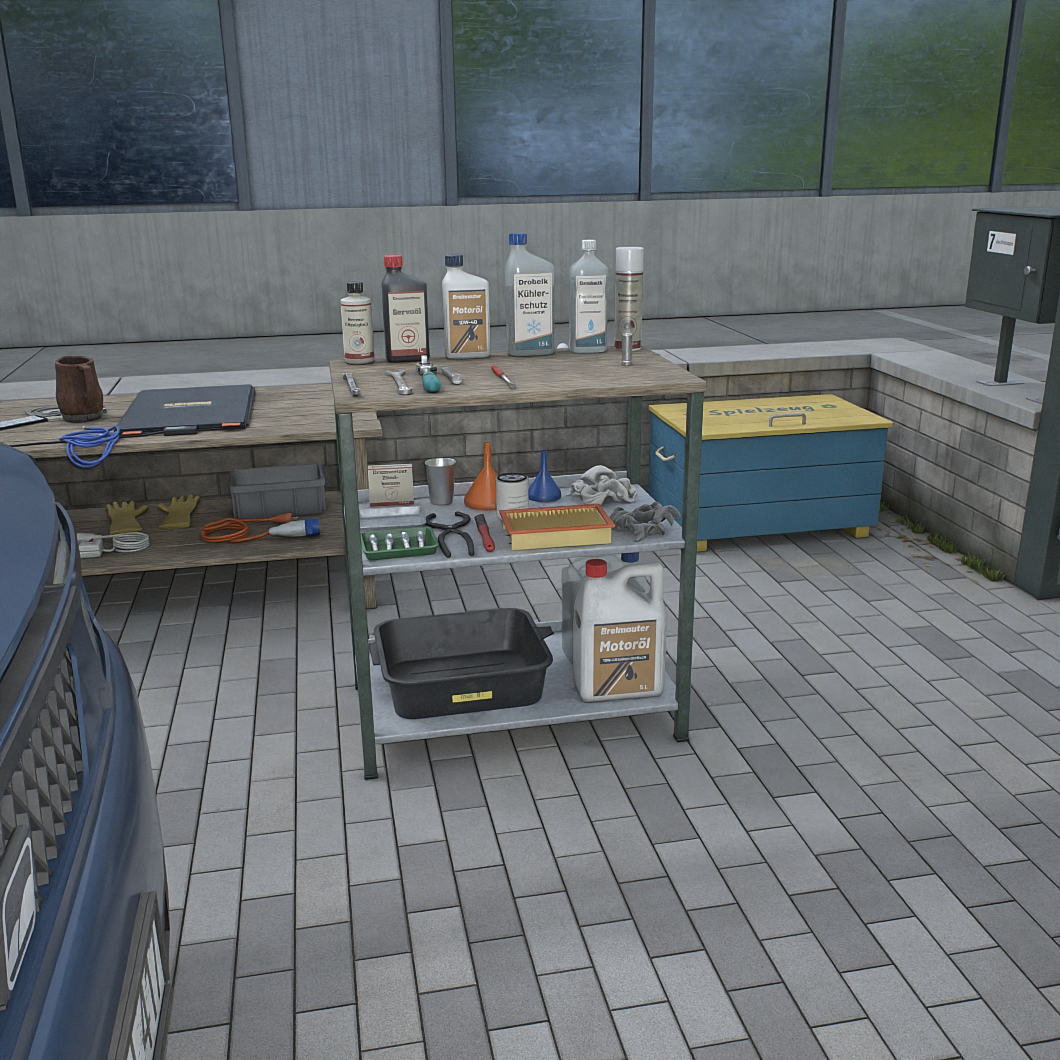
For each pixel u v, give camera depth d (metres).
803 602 3.216
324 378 3.721
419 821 2.196
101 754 1.101
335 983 1.774
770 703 2.639
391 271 2.367
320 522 3.389
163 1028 1.069
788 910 1.927
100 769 1.081
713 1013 1.703
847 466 3.614
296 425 3.072
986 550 3.441
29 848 0.805
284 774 2.371
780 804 2.239
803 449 3.560
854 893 1.969
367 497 2.588
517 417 3.856
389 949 1.848
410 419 3.782
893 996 1.730
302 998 1.744
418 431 3.802
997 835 2.127
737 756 2.413
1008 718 2.554
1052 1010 1.697
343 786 2.327
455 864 2.064
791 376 4.012
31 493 1.275
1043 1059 1.607
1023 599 3.213
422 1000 1.737
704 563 3.528
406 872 2.043
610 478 2.633
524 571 3.480
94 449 2.891
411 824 2.187
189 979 1.787
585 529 2.271
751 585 3.346
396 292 2.370
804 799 2.253
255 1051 1.642
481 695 2.395
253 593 3.339
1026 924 1.884
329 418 3.147
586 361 2.408
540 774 2.355
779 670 2.803
